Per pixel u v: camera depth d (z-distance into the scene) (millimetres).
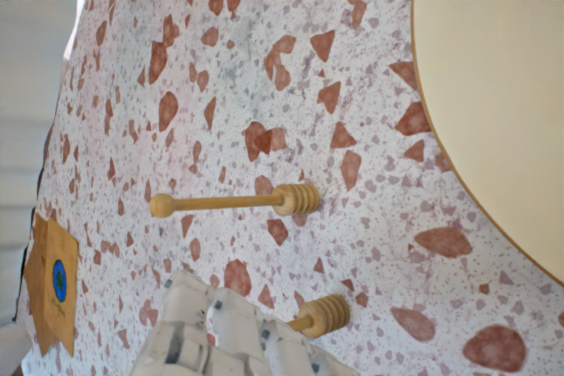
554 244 155
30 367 799
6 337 106
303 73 277
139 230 445
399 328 225
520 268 182
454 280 204
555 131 162
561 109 162
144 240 436
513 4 174
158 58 417
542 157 163
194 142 370
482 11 180
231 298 150
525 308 180
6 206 704
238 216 325
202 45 362
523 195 165
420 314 217
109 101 503
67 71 617
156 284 417
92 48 545
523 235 162
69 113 607
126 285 466
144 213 437
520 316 181
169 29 402
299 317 242
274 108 296
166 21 406
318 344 266
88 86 553
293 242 282
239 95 325
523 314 180
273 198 246
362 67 243
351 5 249
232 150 331
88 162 550
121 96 478
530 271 179
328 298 250
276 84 295
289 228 285
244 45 321
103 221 513
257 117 310
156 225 418
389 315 230
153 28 425
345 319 247
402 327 224
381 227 234
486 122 177
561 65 163
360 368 243
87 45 559
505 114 173
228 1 335
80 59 578
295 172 281
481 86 179
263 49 305
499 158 172
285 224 288
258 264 308
